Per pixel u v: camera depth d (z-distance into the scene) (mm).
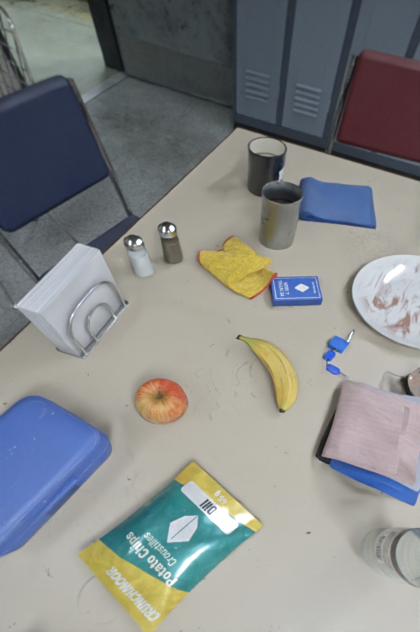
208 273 664
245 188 787
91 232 1710
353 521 477
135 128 2136
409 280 685
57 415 441
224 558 434
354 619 425
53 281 470
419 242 744
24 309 449
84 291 508
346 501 489
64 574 426
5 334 1417
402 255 691
